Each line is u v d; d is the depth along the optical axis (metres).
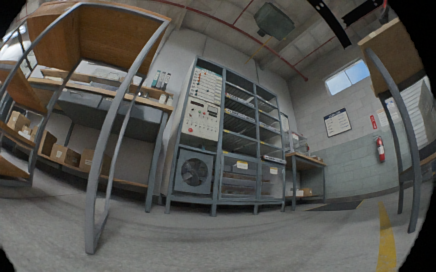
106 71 1.692
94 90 0.917
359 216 0.532
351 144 1.884
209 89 1.614
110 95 0.989
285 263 0.281
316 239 0.420
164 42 2.281
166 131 1.889
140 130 1.309
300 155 1.847
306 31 1.938
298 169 2.776
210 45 2.844
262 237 0.583
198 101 1.485
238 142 1.831
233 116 1.650
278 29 1.662
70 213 0.371
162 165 1.747
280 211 1.636
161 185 1.575
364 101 1.593
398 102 0.150
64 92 0.795
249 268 0.284
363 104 1.624
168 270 0.250
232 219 1.108
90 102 0.909
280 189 1.778
